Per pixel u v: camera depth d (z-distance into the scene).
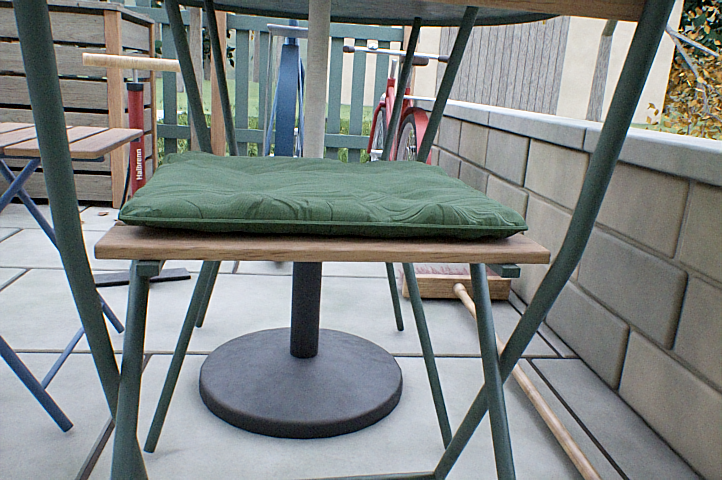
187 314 0.915
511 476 0.537
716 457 0.914
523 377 1.170
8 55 2.265
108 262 1.792
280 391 1.042
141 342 0.526
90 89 2.330
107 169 2.420
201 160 0.635
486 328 0.589
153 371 1.171
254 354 1.157
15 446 0.916
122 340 1.294
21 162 2.375
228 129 1.180
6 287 1.557
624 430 1.081
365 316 1.518
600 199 0.448
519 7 0.381
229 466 0.905
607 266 1.241
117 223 0.482
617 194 1.226
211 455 0.928
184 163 0.607
